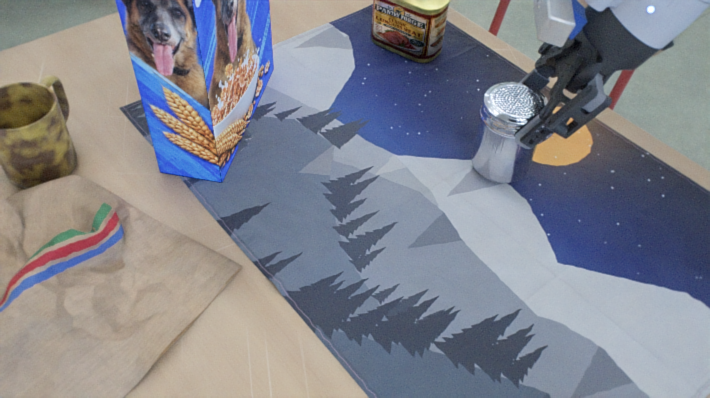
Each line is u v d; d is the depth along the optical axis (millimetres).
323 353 601
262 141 780
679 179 766
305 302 636
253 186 734
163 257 658
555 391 584
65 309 579
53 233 639
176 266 649
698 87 1932
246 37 735
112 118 801
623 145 801
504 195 739
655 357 610
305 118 813
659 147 802
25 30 1995
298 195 728
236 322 619
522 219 716
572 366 601
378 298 642
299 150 775
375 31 903
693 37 2101
